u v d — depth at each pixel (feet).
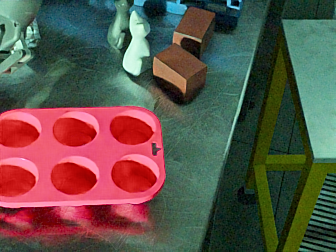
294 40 4.856
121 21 3.812
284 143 7.209
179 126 3.562
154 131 3.362
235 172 6.931
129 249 3.075
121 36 3.842
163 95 3.700
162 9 4.145
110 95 3.682
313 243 6.429
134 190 3.276
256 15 4.170
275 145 7.185
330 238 6.463
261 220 5.774
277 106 5.553
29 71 3.772
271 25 6.448
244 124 7.356
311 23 4.985
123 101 3.658
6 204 3.051
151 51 3.920
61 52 3.881
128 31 3.880
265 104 5.557
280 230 6.507
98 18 4.085
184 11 4.110
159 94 3.704
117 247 3.079
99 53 3.890
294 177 6.924
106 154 3.256
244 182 6.488
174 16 4.128
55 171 3.212
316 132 4.304
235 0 4.233
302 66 4.687
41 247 3.061
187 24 3.830
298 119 4.551
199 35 3.779
